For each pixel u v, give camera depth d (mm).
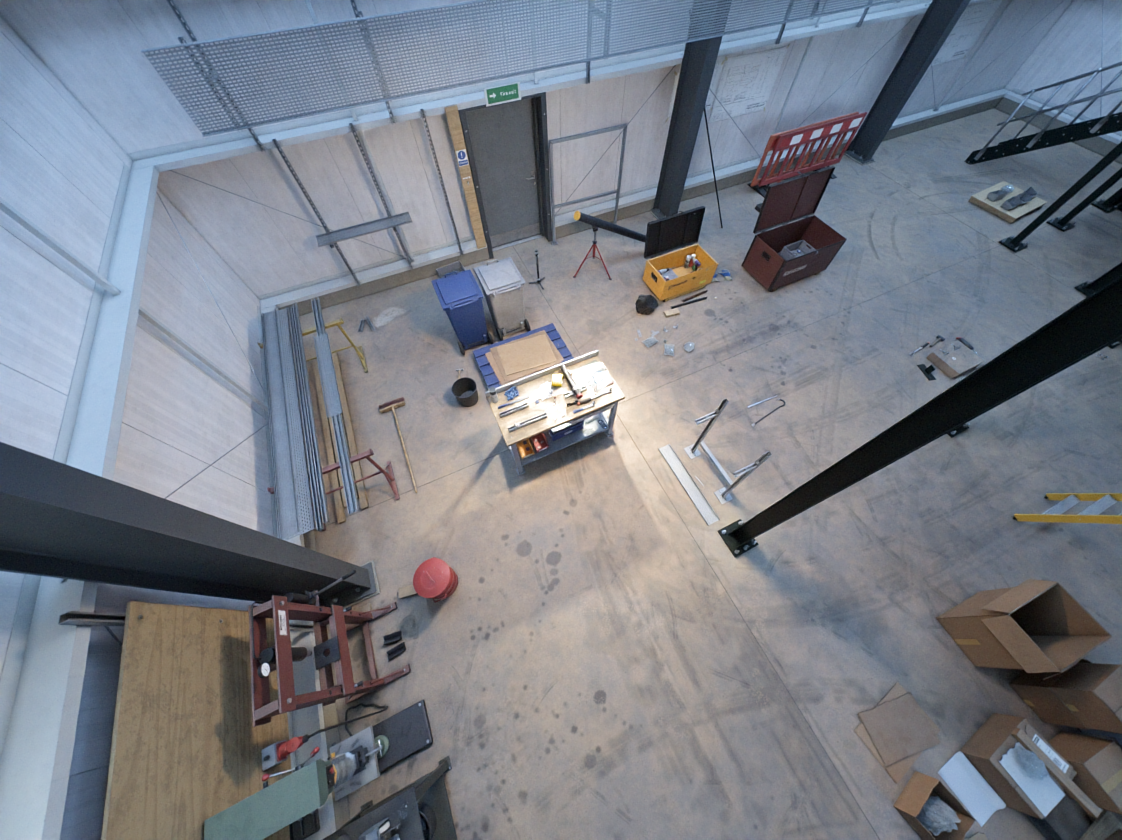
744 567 3960
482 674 3506
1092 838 2871
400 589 3832
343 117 4391
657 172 6780
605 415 4690
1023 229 6795
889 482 4419
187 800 1908
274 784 1995
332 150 4586
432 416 4904
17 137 2753
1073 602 3167
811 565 3966
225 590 2684
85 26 3230
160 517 1893
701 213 5661
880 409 4919
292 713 3131
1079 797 2830
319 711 3150
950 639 3624
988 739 3142
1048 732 3273
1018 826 2985
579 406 3942
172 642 2142
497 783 3129
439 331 5643
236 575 2682
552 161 5528
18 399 2120
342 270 5756
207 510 3111
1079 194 7334
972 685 3443
